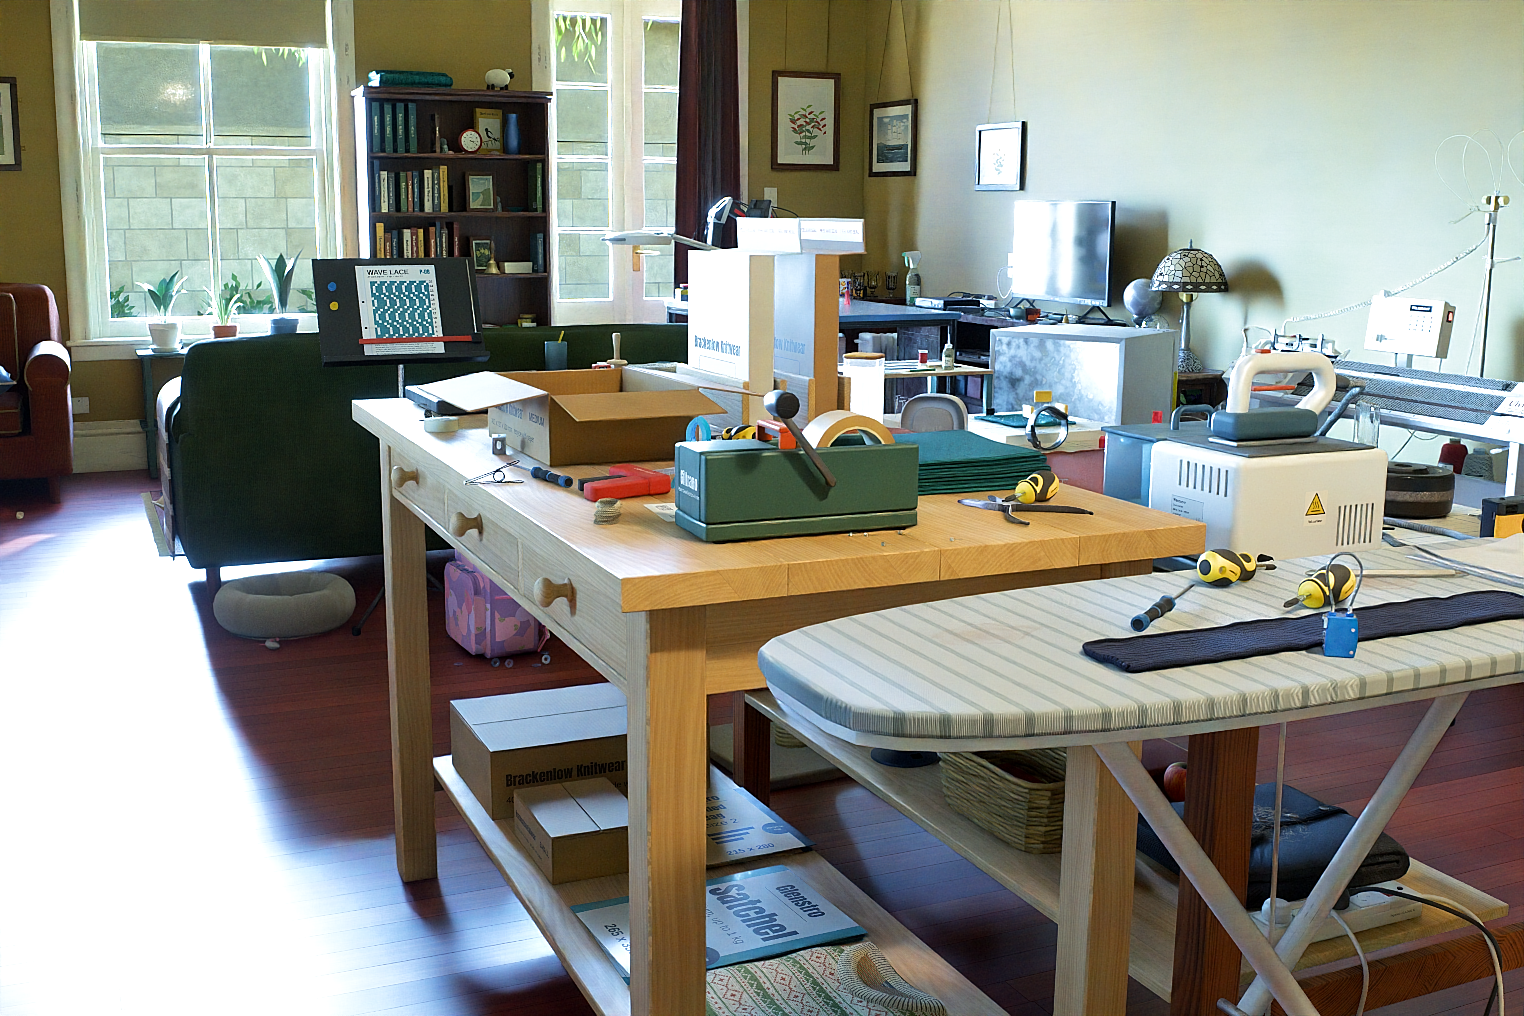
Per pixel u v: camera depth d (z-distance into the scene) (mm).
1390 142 5308
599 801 2544
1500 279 4934
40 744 3651
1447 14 5042
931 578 1635
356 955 2640
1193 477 1890
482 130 7734
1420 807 3326
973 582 1720
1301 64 5663
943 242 8065
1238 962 1929
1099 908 1860
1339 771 3544
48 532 6029
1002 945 2698
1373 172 5388
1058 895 2251
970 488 1956
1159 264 6083
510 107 7908
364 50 7597
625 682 1656
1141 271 6603
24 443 6478
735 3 8170
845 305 7326
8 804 3280
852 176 8778
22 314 6972
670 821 1605
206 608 4911
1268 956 1462
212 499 4878
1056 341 5072
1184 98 6269
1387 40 5283
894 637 1368
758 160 8533
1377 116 5352
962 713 1166
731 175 8322
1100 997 1885
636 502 1875
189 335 7573
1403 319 4947
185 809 3270
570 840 2409
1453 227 5090
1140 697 1203
